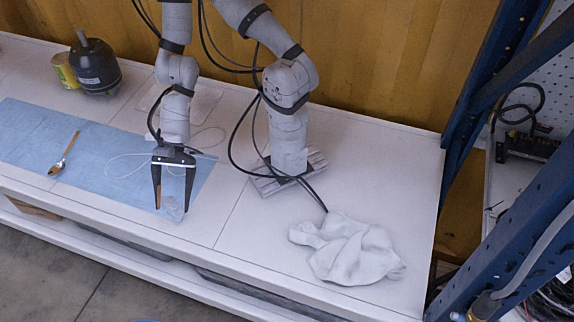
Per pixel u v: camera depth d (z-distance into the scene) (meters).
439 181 1.062
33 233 1.352
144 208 1.017
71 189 1.059
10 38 1.520
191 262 0.980
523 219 0.475
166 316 1.758
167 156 0.898
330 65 1.285
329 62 1.275
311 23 1.156
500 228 0.544
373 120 1.210
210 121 1.215
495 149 1.031
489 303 0.571
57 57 1.266
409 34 1.078
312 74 0.815
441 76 1.176
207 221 0.992
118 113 1.243
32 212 1.342
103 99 1.285
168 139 0.896
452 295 0.686
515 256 0.513
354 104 1.360
